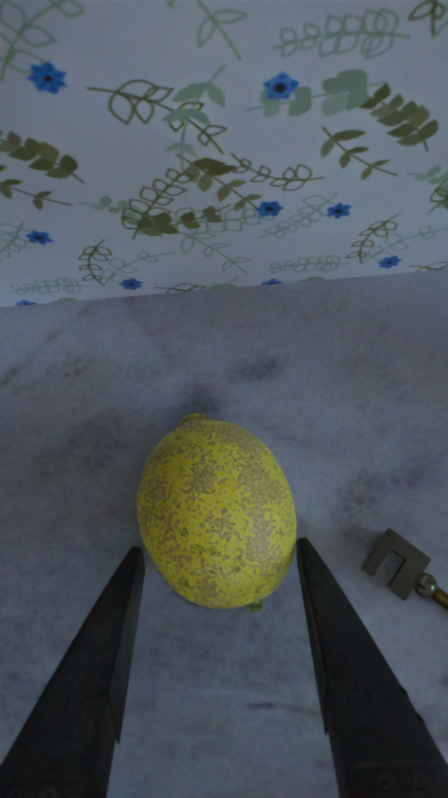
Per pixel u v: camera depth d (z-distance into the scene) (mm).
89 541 334
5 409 361
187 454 277
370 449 340
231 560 263
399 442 340
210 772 296
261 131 251
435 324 361
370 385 352
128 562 283
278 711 303
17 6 193
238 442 283
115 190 281
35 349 372
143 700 308
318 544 326
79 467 348
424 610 313
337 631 232
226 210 301
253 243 331
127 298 379
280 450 343
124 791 296
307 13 201
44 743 195
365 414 346
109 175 271
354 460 339
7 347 374
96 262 340
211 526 262
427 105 243
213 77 223
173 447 284
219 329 369
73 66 215
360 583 319
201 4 196
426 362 354
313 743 297
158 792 295
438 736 295
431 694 301
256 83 227
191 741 301
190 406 355
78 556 332
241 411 352
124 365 365
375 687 206
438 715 298
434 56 220
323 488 335
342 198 297
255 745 299
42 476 347
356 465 338
